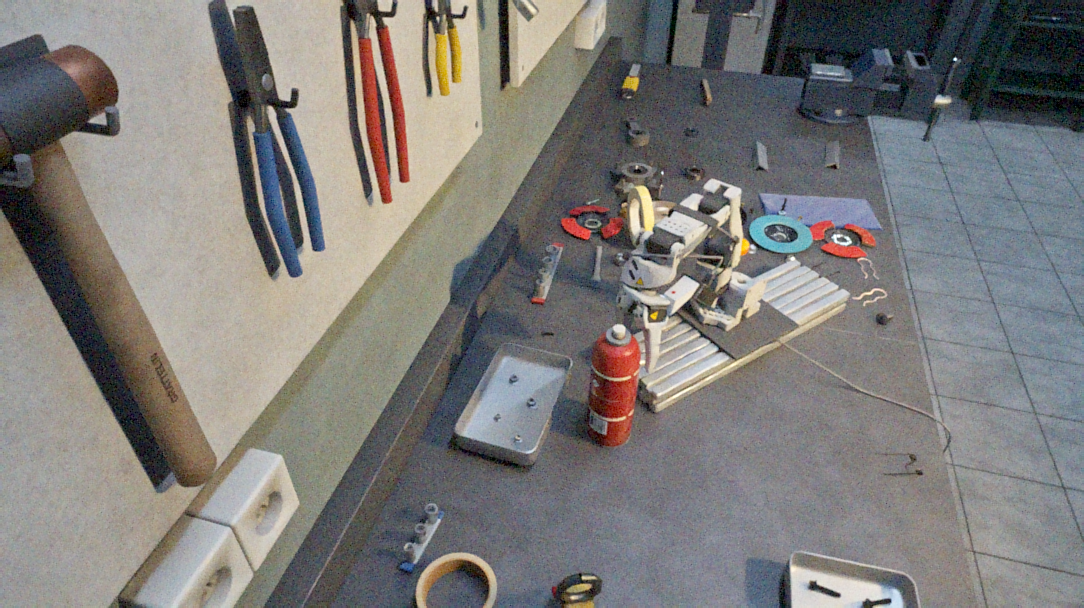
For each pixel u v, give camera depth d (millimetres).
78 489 417
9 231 347
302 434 737
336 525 797
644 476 939
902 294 1260
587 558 843
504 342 1148
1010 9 3834
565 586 714
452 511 893
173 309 468
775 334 1099
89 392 412
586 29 1647
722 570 833
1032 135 3865
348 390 825
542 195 1459
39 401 380
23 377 369
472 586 814
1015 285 2775
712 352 1076
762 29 3940
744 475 942
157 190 436
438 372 1010
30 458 381
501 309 1215
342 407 817
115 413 434
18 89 303
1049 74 4053
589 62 1904
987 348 2481
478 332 1167
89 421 416
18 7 332
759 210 1484
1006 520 1925
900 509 902
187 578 525
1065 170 3545
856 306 1231
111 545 451
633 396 926
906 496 918
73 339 394
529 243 1377
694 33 4052
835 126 1820
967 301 2691
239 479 596
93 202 392
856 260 1342
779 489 925
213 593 575
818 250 1368
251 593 694
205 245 488
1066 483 2025
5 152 298
